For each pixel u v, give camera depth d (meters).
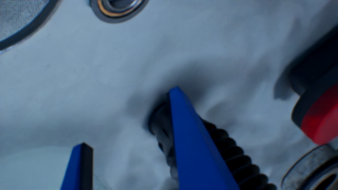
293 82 0.407
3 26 0.216
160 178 0.398
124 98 0.300
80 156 0.172
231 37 0.322
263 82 0.389
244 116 0.410
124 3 0.241
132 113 0.315
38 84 0.251
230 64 0.343
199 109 0.360
